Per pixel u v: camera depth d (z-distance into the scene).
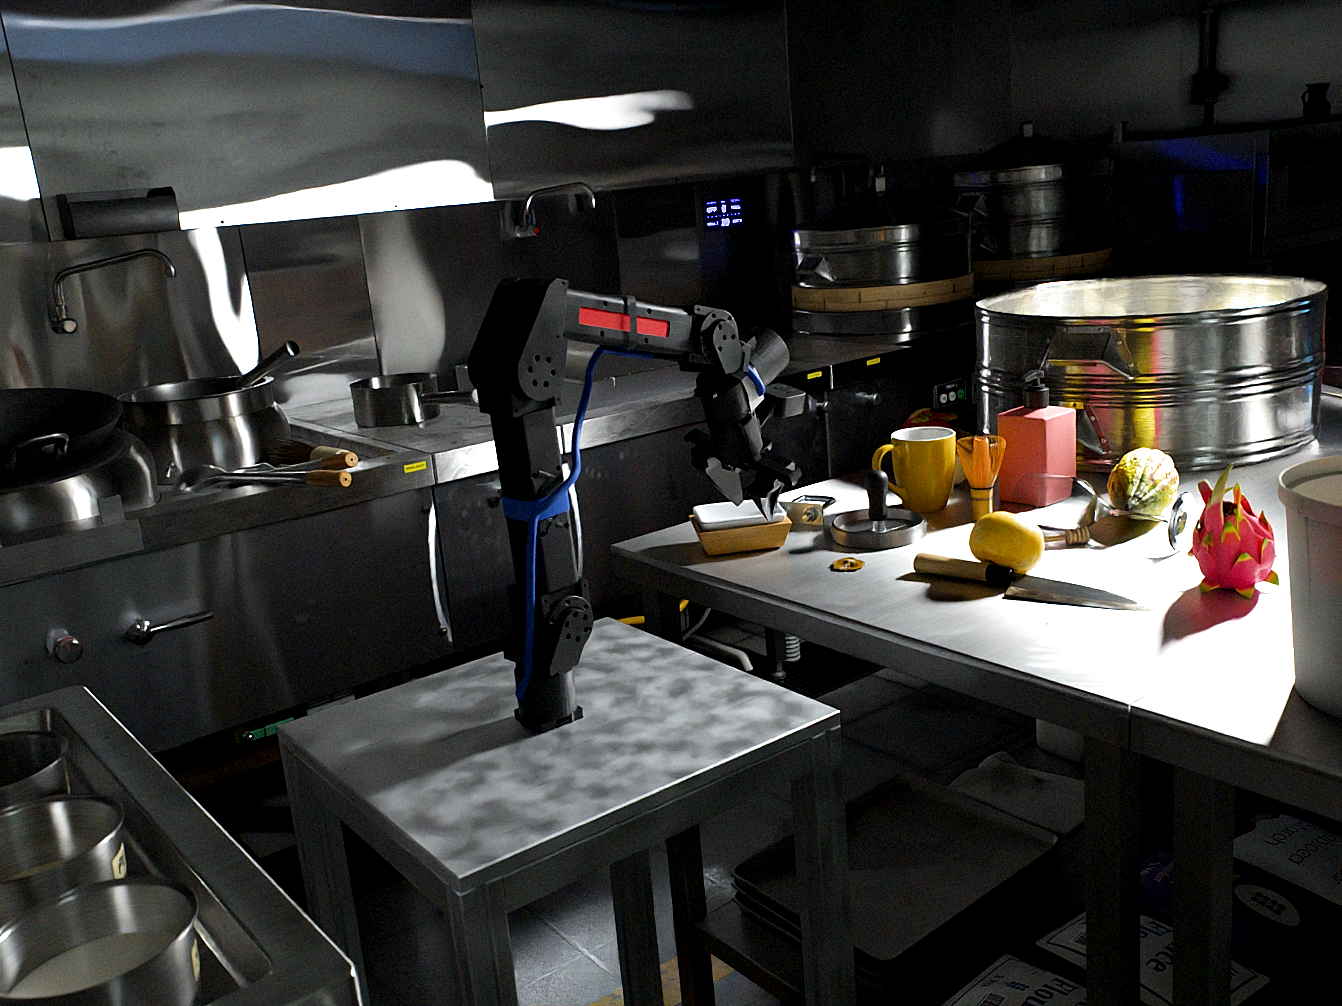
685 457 2.862
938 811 2.011
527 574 1.239
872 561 1.574
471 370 1.237
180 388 2.819
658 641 1.503
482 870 1.041
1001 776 2.171
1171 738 1.097
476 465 2.505
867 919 1.757
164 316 2.909
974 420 3.547
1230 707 1.101
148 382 2.909
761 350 1.427
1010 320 1.931
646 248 3.721
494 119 3.481
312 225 3.091
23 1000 0.776
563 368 1.217
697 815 1.180
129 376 2.882
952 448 1.741
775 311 4.074
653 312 1.308
